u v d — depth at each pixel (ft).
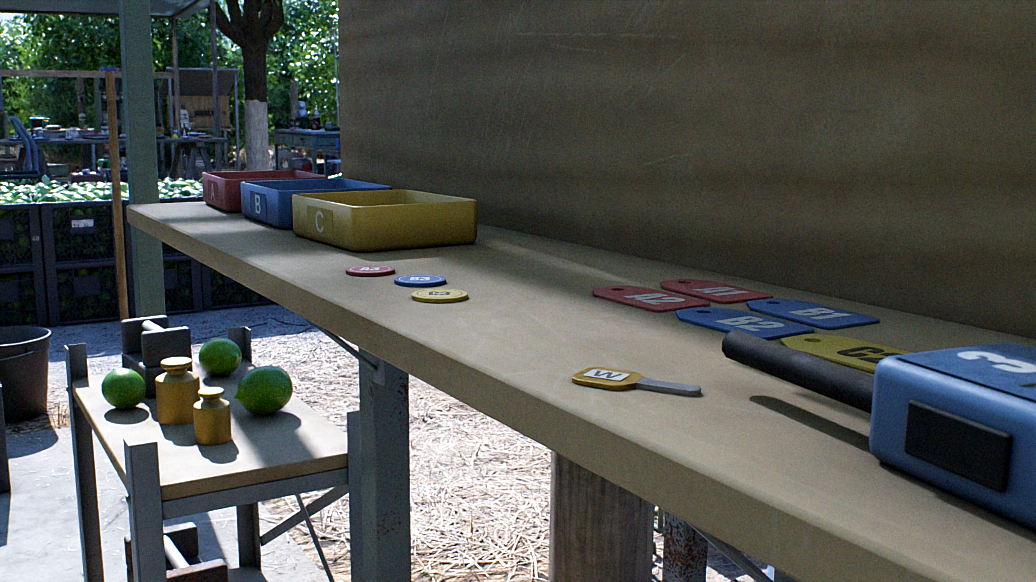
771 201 2.017
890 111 1.751
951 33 1.633
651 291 1.897
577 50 2.550
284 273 2.104
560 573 6.854
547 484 8.941
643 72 2.330
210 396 4.510
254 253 2.390
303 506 5.449
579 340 1.516
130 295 15.773
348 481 4.467
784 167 1.979
